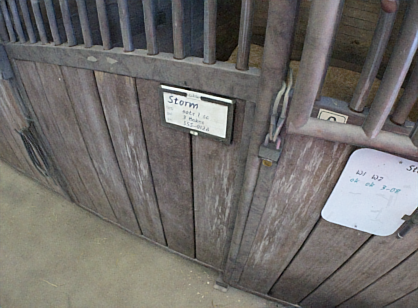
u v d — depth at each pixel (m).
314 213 0.682
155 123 0.815
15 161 1.870
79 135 1.082
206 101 0.658
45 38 0.803
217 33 3.010
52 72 0.885
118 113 0.866
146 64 0.673
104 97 0.845
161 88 0.693
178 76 0.656
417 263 0.626
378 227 0.601
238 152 0.749
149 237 1.485
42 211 1.669
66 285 1.272
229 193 0.887
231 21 3.298
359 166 0.520
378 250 0.665
